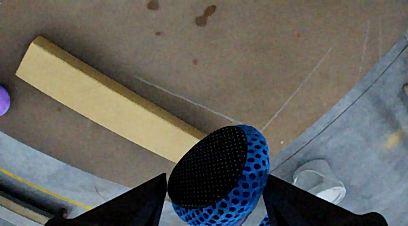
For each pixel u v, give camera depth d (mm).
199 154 129
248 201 101
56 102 278
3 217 1426
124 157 337
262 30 249
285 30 250
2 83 254
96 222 81
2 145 1358
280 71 278
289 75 282
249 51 262
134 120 276
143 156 338
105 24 232
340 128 1485
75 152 327
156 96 285
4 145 1359
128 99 261
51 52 223
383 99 1379
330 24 247
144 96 284
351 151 1639
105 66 259
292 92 296
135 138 291
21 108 278
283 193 105
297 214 88
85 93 251
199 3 229
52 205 1758
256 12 237
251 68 274
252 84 286
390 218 2834
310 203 93
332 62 275
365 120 1470
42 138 309
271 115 314
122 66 261
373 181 1967
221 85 284
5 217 1439
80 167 344
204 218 109
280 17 241
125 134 286
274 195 114
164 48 253
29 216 1568
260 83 286
